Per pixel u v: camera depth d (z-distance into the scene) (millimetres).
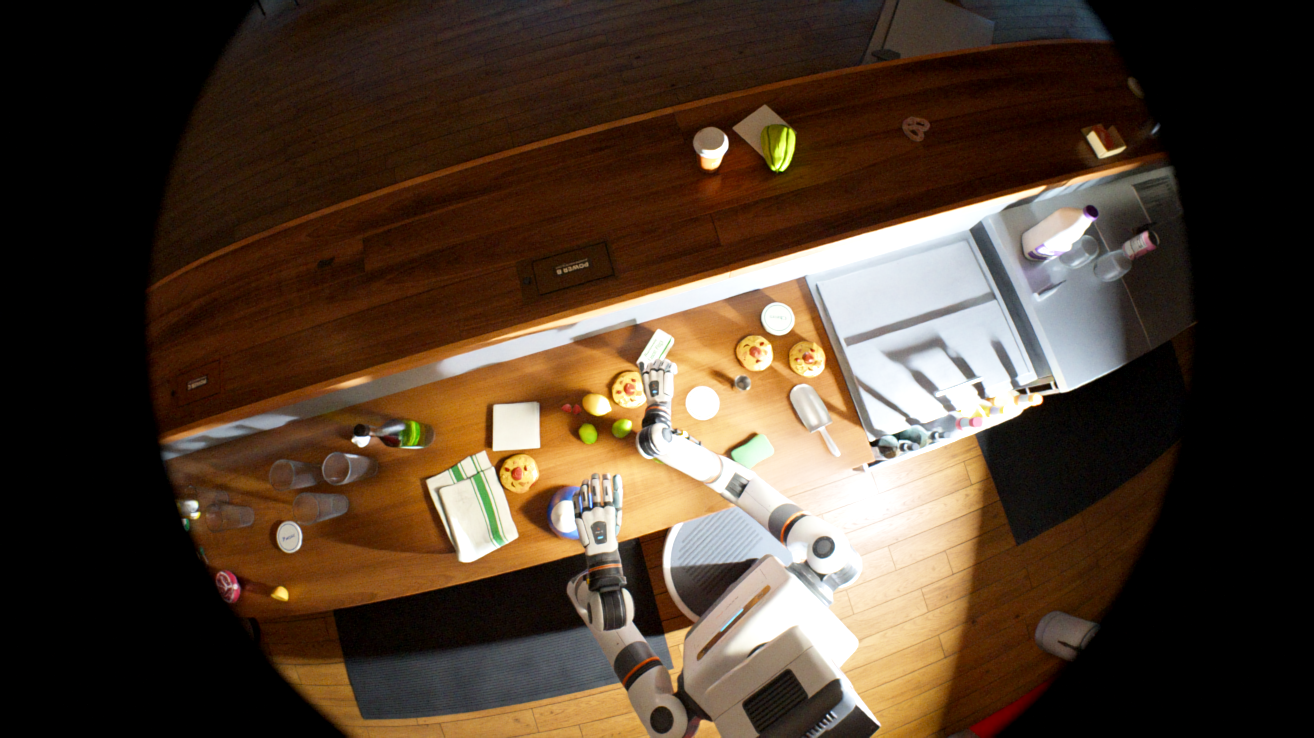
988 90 1251
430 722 1728
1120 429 2003
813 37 2672
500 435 1269
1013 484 1957
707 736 1716
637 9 2756
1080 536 1880
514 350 1275
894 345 1329
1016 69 1276
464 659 1807
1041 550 1875
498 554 1204
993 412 1270
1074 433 2007
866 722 687
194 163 2571
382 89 2640
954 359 1313
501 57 2673
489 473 1257
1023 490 1949
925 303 1368
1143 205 1357
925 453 2013
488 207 1167
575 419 1299
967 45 1589
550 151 1209
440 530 1221
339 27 2825
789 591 795
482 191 1181
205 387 1049
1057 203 1352
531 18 2759
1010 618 1800
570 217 1155
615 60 2641
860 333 1347
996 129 1213
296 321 1095
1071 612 1785
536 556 1202
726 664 761
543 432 1291
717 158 1113
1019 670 1727
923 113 1227
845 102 1238
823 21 2710
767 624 779
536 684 1780
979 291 1376
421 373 1227
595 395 1270
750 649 767
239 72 2783
